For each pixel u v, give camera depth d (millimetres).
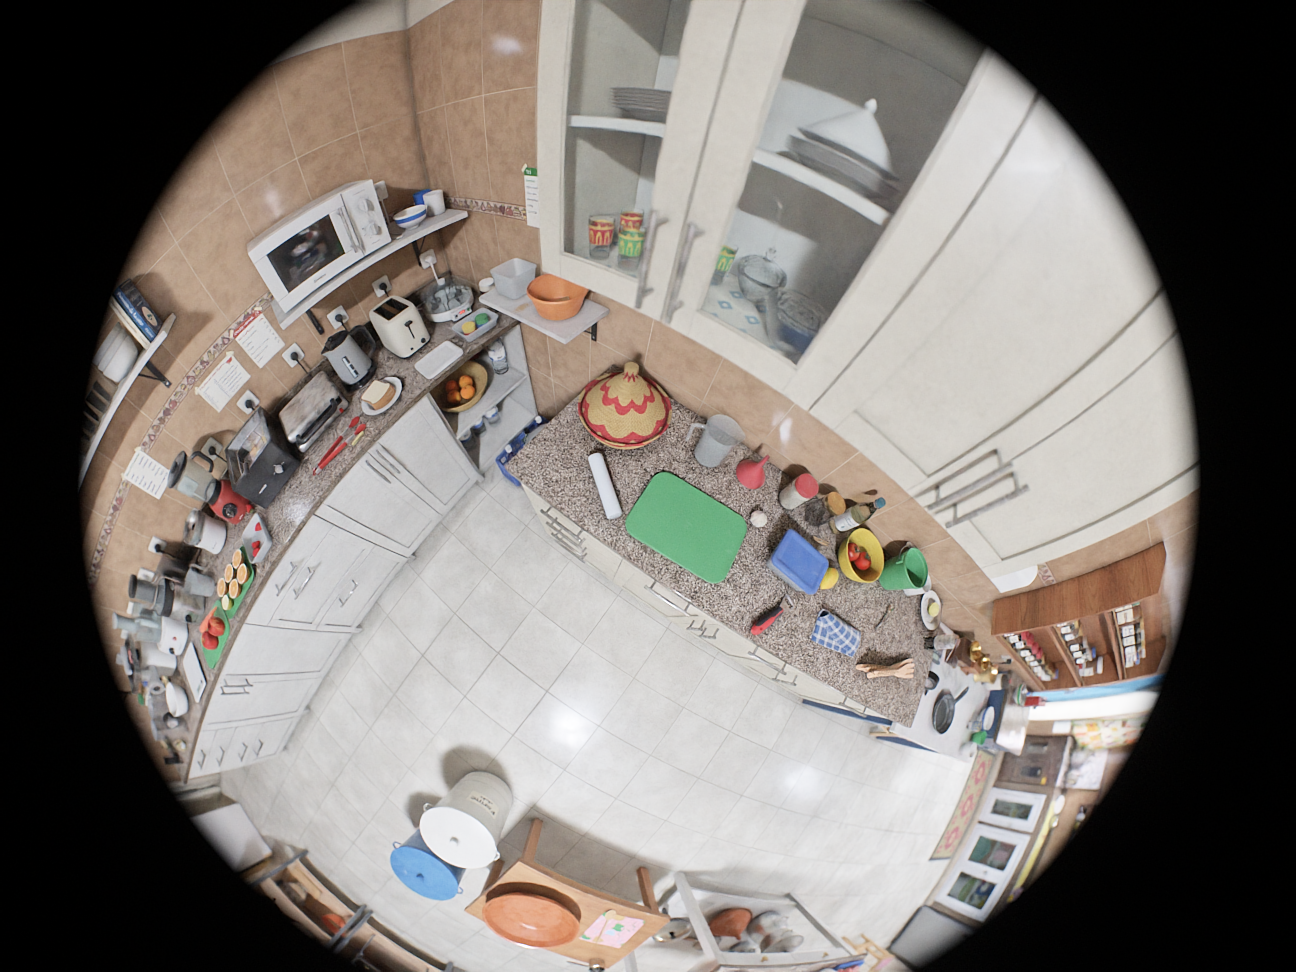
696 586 836
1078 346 102
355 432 828
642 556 853
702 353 879
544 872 618
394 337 903
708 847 1000
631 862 927
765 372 461
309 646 878
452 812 674
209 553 495
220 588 448
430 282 1149
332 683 1069
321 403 755
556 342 1238
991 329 190
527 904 490
